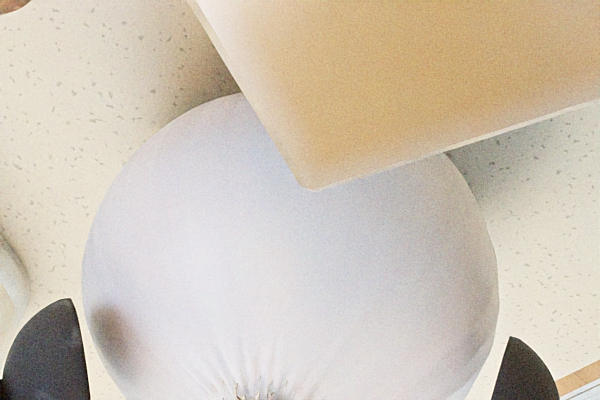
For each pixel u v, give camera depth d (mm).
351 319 147
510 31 62
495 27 62
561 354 243
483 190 209
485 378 253
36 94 205
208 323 147
